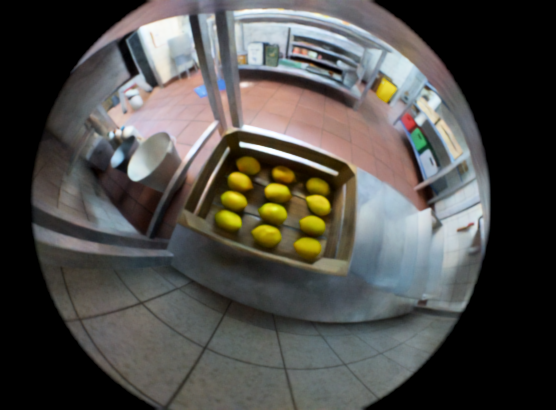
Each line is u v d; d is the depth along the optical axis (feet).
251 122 2.680
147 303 0.477
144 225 1.887
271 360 0.411
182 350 0.289
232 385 0.164
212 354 0.353
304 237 1.229
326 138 2.568
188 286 1.056
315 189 1.243
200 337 0.459
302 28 2.596
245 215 1.295
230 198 1.164
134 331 0.206
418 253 0.813
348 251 0.790
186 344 0.348
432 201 1.862
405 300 0.829
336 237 1.041
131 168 1.423
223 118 1.686
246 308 1.115
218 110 1.482
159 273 0.953
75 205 0.436
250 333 0.688
